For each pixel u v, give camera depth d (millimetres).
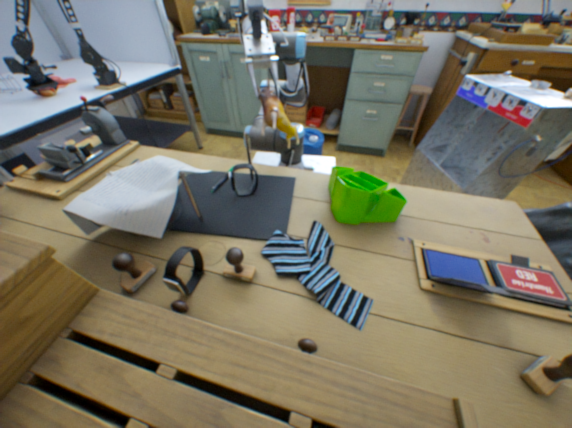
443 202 546
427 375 299
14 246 192
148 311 235
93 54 1168
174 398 184
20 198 564
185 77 2474
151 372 198
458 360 311
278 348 210
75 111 1085
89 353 207
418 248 439
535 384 279
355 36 1597
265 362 202
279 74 2105
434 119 1893
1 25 1521
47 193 554
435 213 519
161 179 446
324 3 1822
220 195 561
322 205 540
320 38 1660
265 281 399
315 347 275
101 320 229
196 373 197
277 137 748
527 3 1544
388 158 2076
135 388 189
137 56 1752
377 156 2102
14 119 979
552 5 1519
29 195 573
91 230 465
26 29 994
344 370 198
